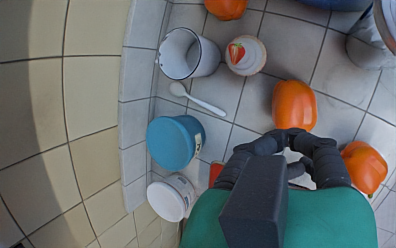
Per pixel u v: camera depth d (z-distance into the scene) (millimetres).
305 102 231
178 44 301
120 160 385
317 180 90
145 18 276
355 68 240
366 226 52
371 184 220
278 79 297
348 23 218
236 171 109
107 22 234
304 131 145
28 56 142
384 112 240
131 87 327
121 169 396
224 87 339
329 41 242
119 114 335
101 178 363
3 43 100
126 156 387
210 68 304
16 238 170
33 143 192
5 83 124
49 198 239
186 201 407
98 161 341
